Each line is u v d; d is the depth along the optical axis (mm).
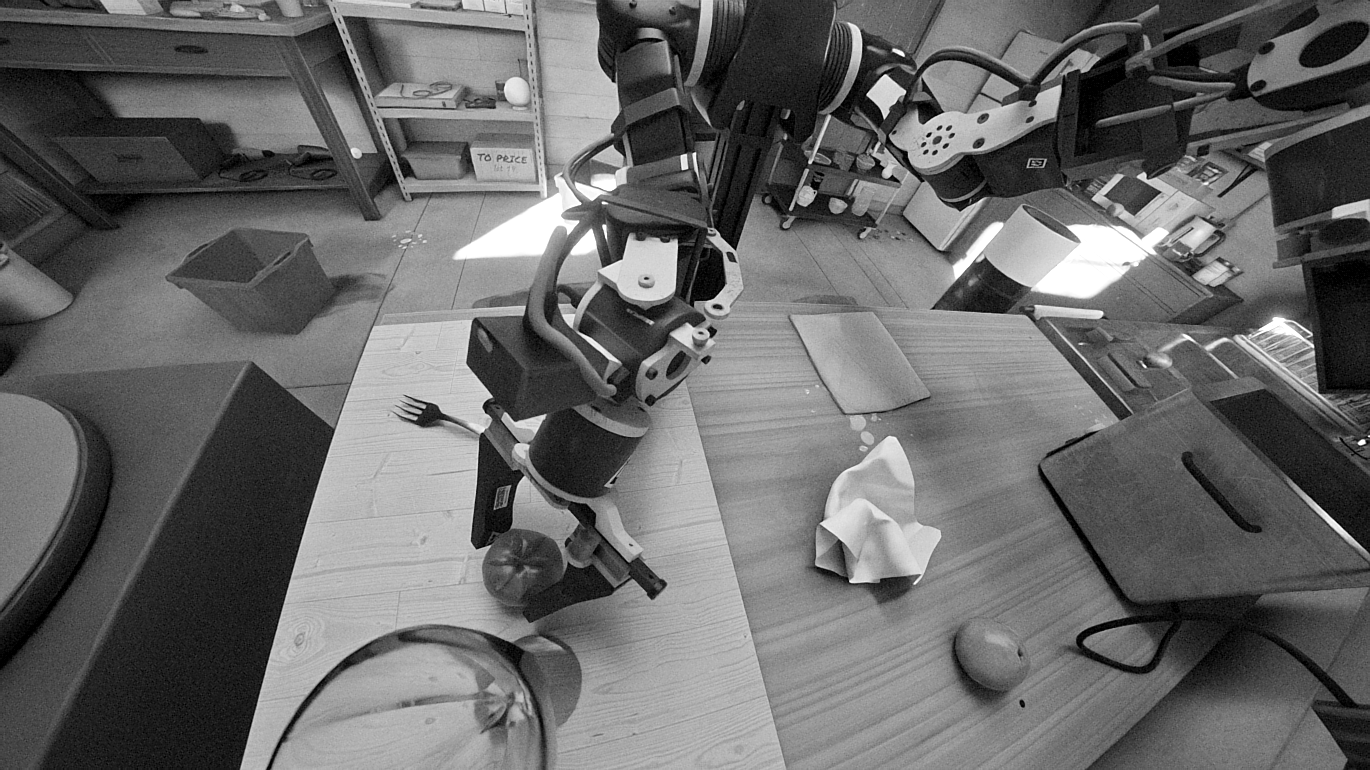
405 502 274
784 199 2513
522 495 300
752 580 299
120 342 1120
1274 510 239
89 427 197
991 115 257
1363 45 122
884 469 330
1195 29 152
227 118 1593
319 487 264
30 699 132
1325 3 123
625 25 300
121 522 182
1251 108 162
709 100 378
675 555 297
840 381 449
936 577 328
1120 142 202
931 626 299
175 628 188
